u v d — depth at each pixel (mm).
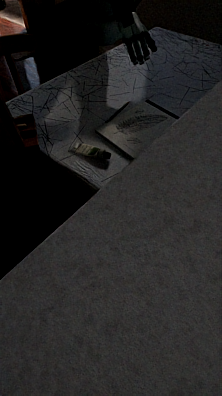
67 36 1123
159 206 120
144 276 98
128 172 134
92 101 701
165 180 130
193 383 77
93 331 86
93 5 1021
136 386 77
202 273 99
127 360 81
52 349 83
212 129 158
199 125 161
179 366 80
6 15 3448
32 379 78
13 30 3089
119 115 640
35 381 77
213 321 88
